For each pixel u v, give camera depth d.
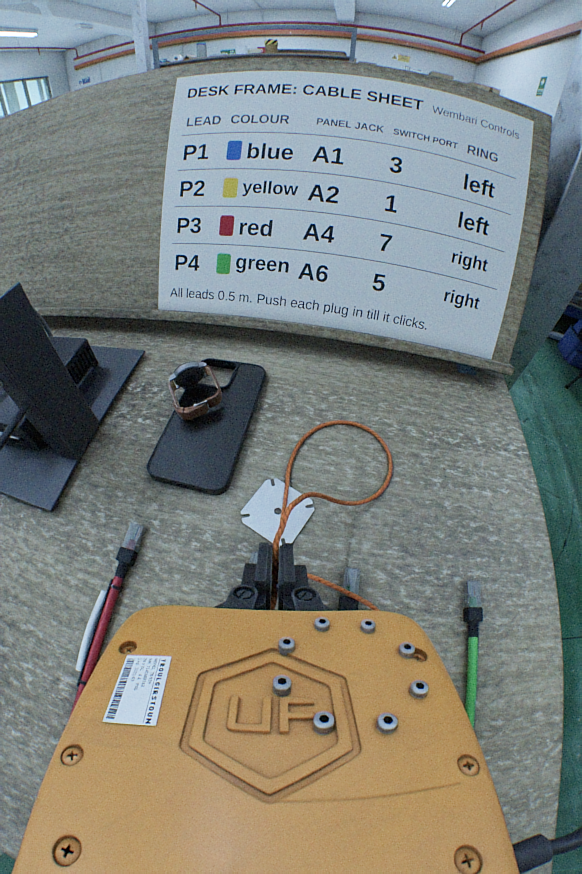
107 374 0.333
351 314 0.349
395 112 0.241
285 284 0.345
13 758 0.123
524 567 0.223
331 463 0.283
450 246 0.297
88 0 1.910
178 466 0.266
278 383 0.339
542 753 0.132
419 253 0.307
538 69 1.875
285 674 0.070
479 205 0.270
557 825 0.396
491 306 0.316
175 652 0.074
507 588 0.214
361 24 3.191
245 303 0.361
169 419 0.294
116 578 0.209
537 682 0.166
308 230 0.315
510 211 0.265
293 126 0.264
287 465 0.281
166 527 0.244
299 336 0.389
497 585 0.216
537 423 1.366
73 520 0.241
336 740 0.051
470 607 0.200
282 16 3.249
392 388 0.341
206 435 0.285
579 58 0.153
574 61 0.161
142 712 0.054
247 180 0.298
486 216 0.274
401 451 0.292
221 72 0.239
